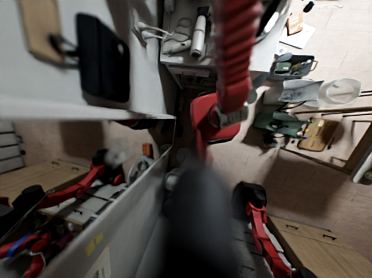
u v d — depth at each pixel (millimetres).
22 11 186
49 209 200
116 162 355
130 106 532
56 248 225
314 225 1542
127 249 815
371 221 1394
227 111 368
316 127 1224
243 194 1437
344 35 1028
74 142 220
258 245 1073
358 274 1035
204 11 546
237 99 321
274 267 885
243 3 174
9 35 184
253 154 1450
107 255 579
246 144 1434
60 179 209
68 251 250
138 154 490
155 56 677
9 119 139
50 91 246
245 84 286
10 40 186
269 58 590
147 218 1164
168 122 874
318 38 1065
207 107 625
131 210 757
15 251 168
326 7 1005
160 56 683
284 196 1516
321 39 1063
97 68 278
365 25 989
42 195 187
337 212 1441
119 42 315
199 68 702
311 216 1518
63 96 271
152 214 1337
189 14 604
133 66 499
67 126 203
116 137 334
